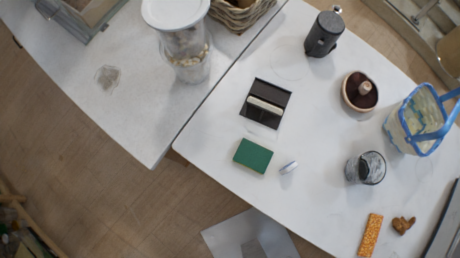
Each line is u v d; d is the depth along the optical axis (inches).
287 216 23.36
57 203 51.95
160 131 24.47
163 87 25.40
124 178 54.61
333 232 23.17
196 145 24.36
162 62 25.98
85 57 25.78
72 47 26.01
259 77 26.09
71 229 50.88
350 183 24.27
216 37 26.86
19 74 58.52
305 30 27.64
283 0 28.43
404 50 65.91
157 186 54.72
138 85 25.33
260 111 25.19
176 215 53.61
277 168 24.28
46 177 53.08
